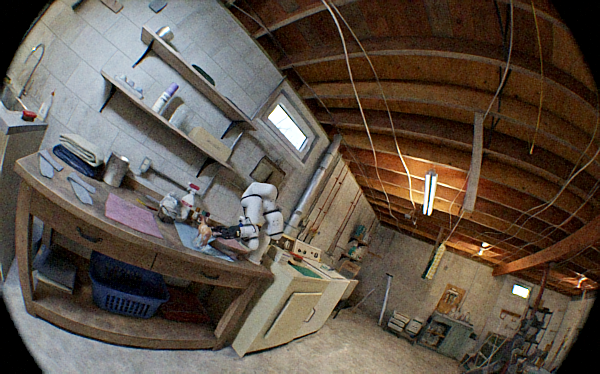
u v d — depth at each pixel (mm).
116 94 771
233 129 1510
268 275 1242
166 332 838
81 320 372
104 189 676
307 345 1836
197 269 883
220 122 1410
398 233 4919
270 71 1561
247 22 1320
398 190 2969
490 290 2776
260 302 1316
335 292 2087
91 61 525
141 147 1023
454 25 617
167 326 897
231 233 1052
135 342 614
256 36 1316
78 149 528
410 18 774
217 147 1242
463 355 2149
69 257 616
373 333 2995
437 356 2338
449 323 2750
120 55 675
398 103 1581
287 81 1748
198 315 1147
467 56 620
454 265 3683
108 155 852
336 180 2769
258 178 1775
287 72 1836
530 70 335
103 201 581
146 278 1042
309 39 1387
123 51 678
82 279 605
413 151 1850
